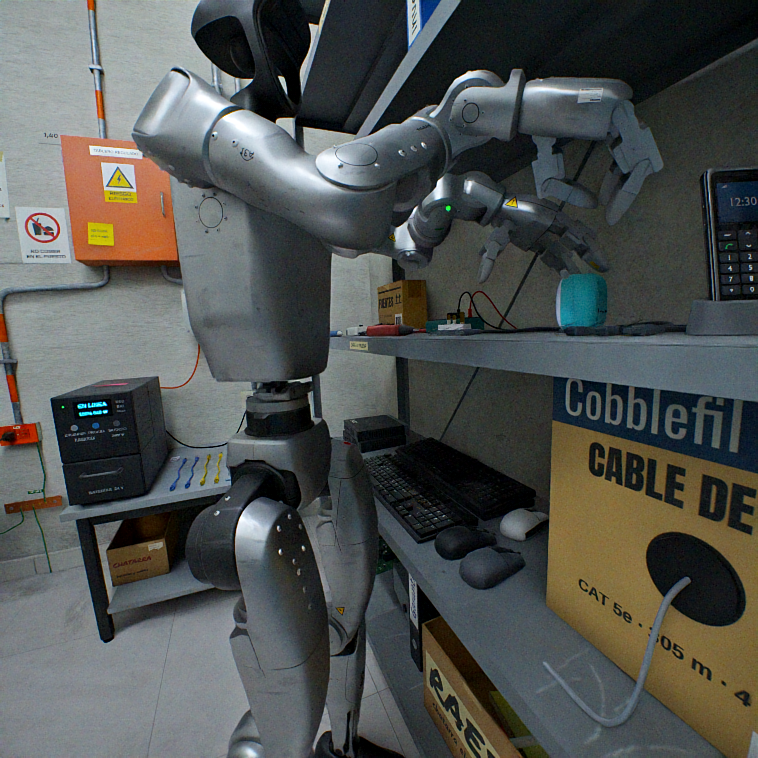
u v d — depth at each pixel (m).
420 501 0.790
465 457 0.966
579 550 0.439
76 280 1.335
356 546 0.597
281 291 0.404
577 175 0.660
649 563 0.356
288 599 0.369
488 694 0.744
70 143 1.186
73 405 0.952
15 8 1.168
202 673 0.950
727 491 0.293
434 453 1.028
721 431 0.294
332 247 0.306
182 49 1.372
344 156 0.261
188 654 1.011
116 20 1.281
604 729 0.338
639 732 0.332
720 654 0.304
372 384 1.841
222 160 0.281
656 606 0.355
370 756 0.706
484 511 0.722
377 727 0.801
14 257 1.256
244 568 0.360
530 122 0.306
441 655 0.641
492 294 0.953
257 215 0.373
